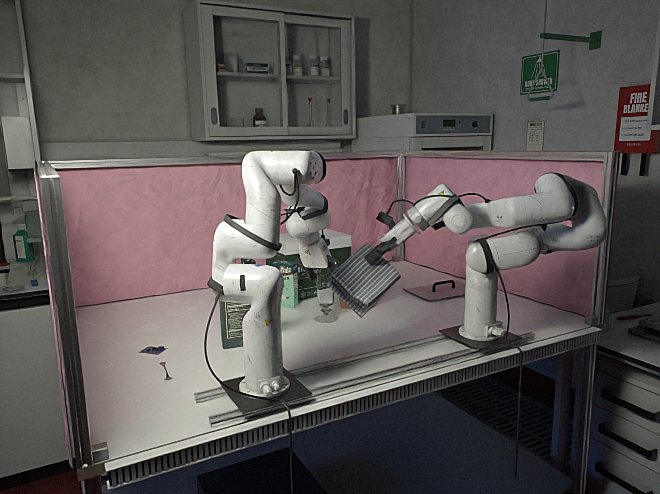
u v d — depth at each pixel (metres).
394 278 1.519
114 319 1.941
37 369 2.259
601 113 2.622
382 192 2.686
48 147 2.799
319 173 1.375
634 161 2.503
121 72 3.009
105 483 1.094
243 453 2.176
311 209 1.630
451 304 2.036
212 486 1.779
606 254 1.756
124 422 1.222
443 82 3.609
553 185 1.422
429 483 1.966
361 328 1.795
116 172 2.076
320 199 1.556
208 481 1.806
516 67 3.051
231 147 3.253
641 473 1.886
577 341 1.712
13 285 2.276
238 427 1.194
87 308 2.079
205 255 2.299
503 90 3.153
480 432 2.297
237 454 2.170
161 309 2.046
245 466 1.884
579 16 2.673
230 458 2.144
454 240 2.426
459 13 3.408
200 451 1.139
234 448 1.178
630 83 2.482
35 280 2.309
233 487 1.772
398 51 3.830
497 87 3.191
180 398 1.329
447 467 2.059
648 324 1.951
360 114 3.771
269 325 1.246
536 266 2.033
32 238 2.551
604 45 2.574
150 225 2.170
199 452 1.139
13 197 2.495
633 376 1.889
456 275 2.438
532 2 2.910
